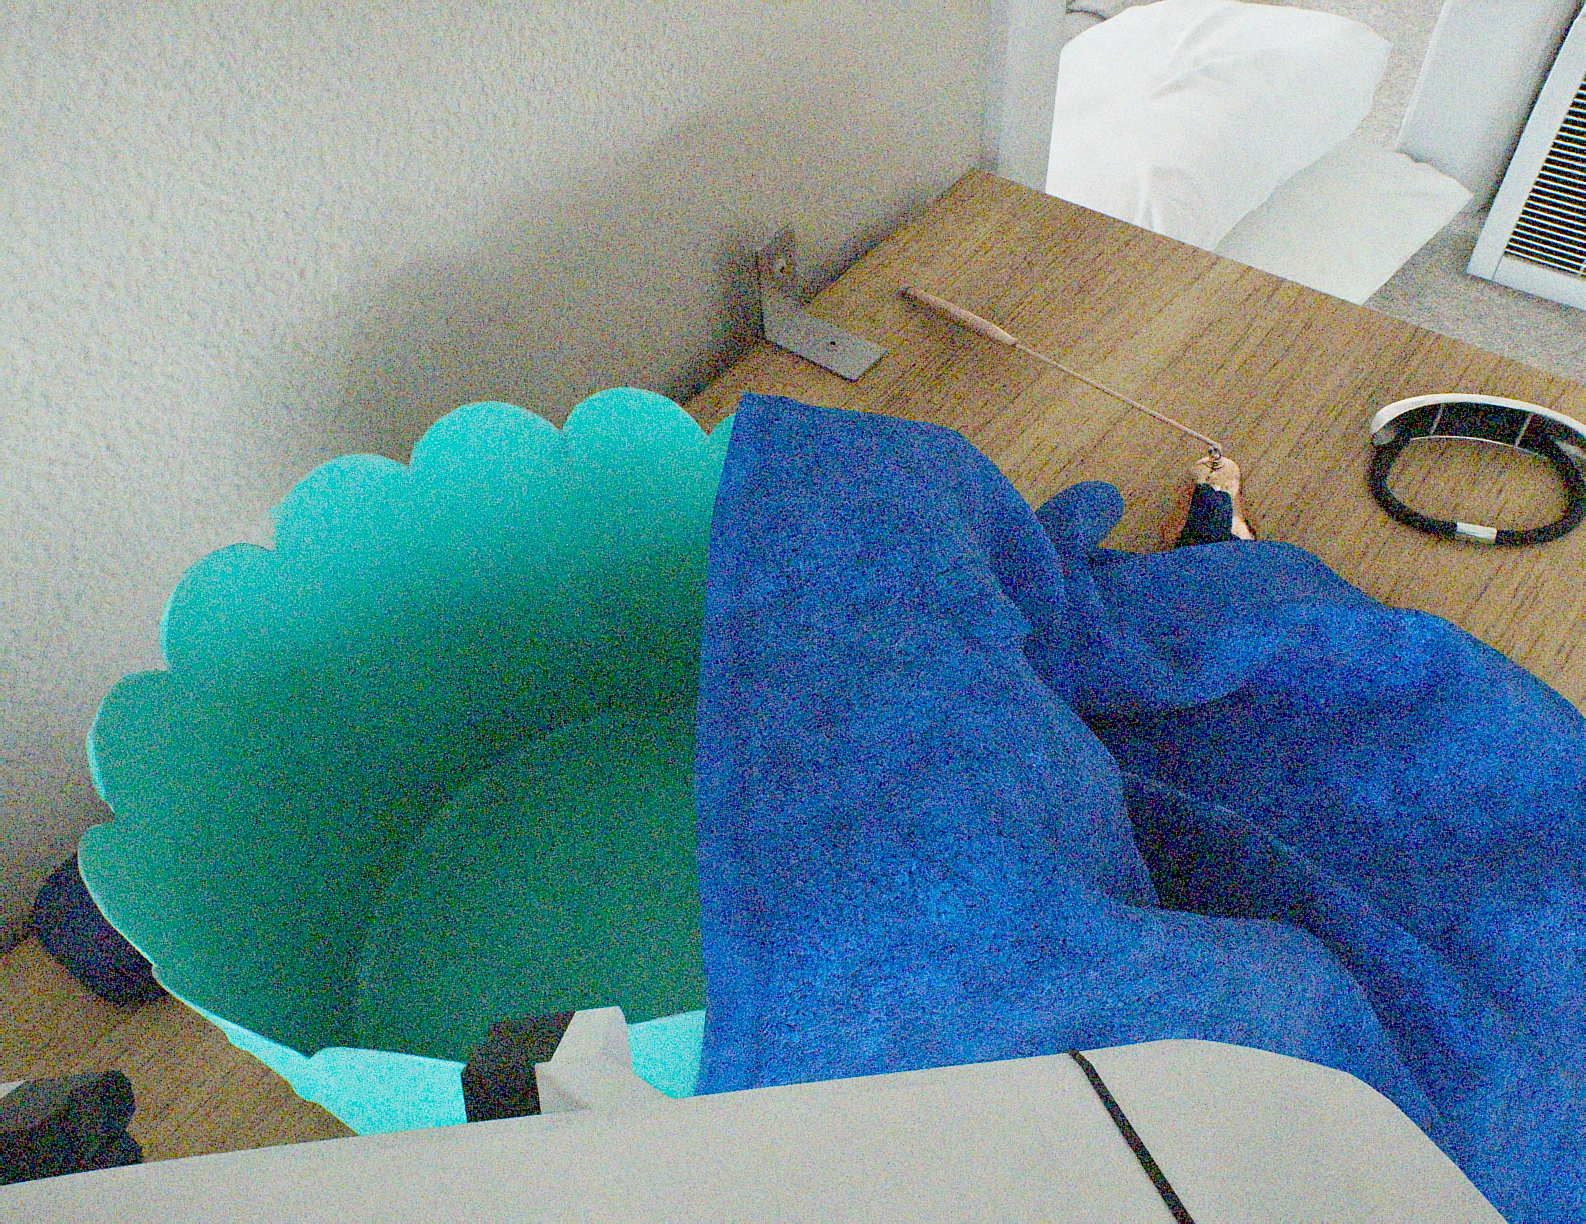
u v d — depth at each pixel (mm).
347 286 395
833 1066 240
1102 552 460
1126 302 557
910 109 599
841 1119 93
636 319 510
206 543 397
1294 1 2381
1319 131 1586
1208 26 1665
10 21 293
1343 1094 83
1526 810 385
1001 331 521
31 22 296
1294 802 385
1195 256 575
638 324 513
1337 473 484
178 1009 370
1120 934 238
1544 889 360
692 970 359
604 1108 102
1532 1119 327
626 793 403
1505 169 1938
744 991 223
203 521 392
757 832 242
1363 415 503
